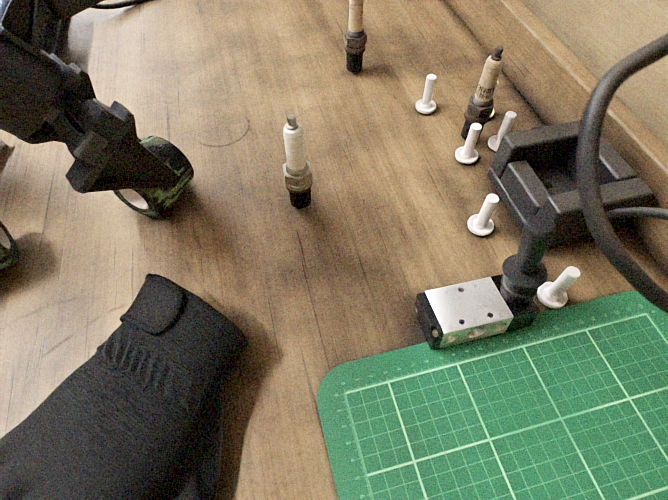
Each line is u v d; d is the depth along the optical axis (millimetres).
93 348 300
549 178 372
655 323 304
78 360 295
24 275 334
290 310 315
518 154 347
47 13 250
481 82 362
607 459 255
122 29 538
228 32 532
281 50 509
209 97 459
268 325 308
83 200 378
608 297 316
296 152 313
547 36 412
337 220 362
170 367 251
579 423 266
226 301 320
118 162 296
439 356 291
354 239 351
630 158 338
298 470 255
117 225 361
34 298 323
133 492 215
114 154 291
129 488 215
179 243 350
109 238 354
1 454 229
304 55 502
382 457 256
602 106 147
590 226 157
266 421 271
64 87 262
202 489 236
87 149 236
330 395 277
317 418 272
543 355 291
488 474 251
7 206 374
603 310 310
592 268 333
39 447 220
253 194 380
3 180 392
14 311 317
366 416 270
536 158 358
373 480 249
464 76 476
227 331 269
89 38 527
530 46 425
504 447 259
